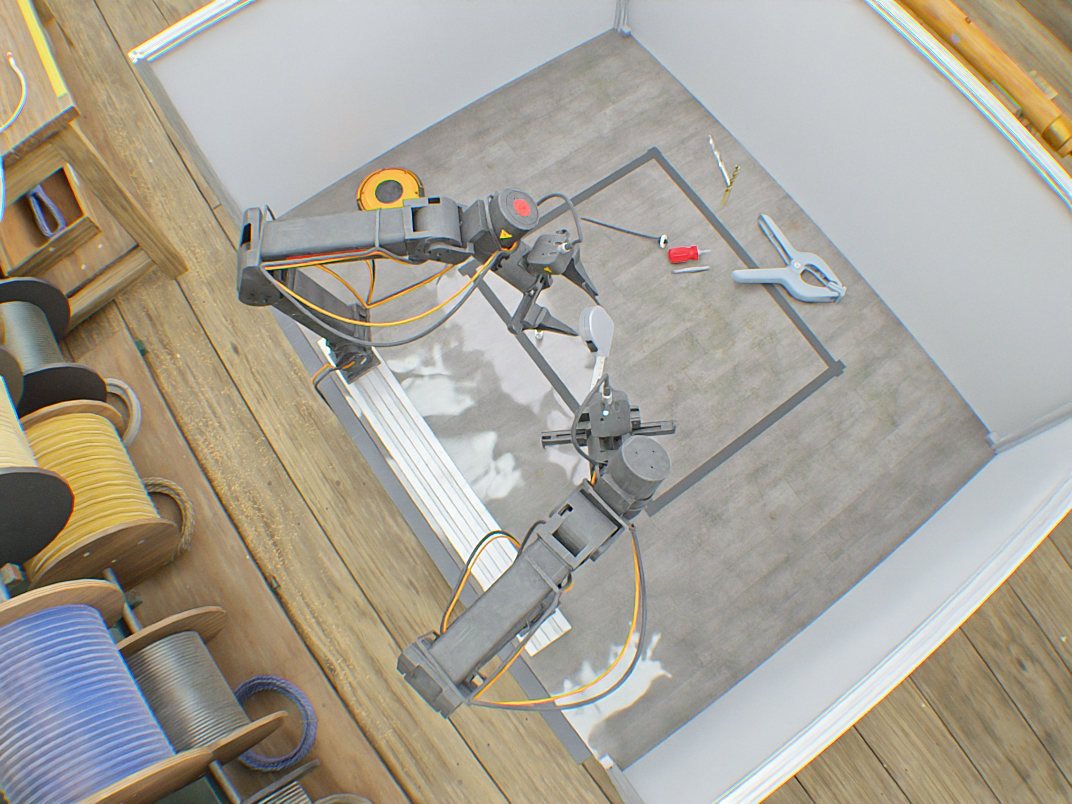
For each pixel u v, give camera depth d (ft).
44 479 3.702
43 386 5.201
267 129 4.237
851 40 3.683
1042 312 3.602
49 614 3.305
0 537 3.815
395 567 7.136
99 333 7.849
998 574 2.496
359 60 4.236
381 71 4.428
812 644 3.717
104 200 6.440
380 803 6.058
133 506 5.051
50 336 5.629
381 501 7.321
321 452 7.462
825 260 4.876
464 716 6.732
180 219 8.261
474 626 2.803
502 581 2.843
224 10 3.282
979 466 4.464
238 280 3.308
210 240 8.173
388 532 7.233
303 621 6.976
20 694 3.014
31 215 7.622
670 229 4.935
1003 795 6.398
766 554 4.320
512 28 4.809
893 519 4.372
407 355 4.678
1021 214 3.377
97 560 4.872
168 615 6.512
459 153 5.110
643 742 4.015
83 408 5.173
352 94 4.443
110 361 7.242
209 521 6.774
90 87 8.913
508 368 4.653
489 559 4.187
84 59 9.075
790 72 4.256
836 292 4.707
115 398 7.125
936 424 4.546
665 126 5.180
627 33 5.386
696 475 4.457
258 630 6.488
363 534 7.226
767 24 4.156
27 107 5.253
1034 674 6.752
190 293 7.981
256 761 6.083
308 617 6.988
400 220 3.203
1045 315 3.594
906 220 4.163
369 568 7.131
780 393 4.606
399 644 6.927
